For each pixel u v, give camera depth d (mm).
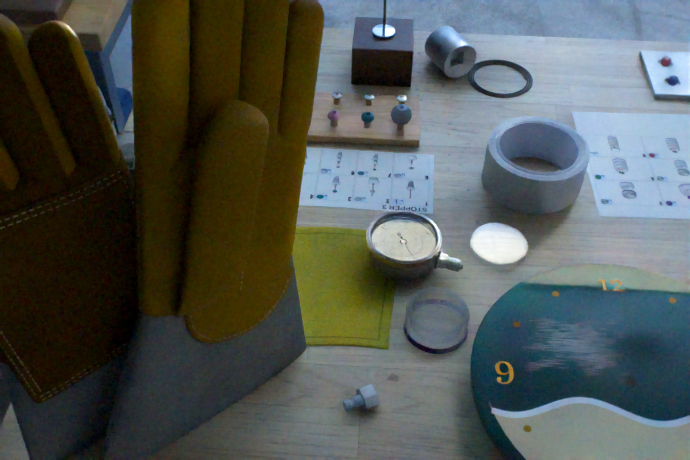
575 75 965
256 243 541
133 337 539
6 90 406
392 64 925
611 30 2440
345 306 714
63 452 603
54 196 459
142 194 463
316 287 729
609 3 2551
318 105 904
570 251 764
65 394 566
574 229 784
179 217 480
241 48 449
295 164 525
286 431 628
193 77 436
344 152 862
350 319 704
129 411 568
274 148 504
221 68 439
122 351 577
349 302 717
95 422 605
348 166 846
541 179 767
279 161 511
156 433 598
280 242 561
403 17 2484
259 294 580
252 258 548
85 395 580
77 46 420
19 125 423
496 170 790
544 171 843
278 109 490
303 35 465
